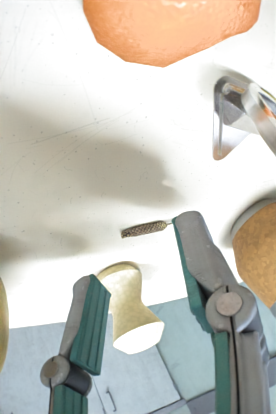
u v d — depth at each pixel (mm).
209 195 176
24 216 126
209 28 69
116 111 107
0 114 88
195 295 77
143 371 1398
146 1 62
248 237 194
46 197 124
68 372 93
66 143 108
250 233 193
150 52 80
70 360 96
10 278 155
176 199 164
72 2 70
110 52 88
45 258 155
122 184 138
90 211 142
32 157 106
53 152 109
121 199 145
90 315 115
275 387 853
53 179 118
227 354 58
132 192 145
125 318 165
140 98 107
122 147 121
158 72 101
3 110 87
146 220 167
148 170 138
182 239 99
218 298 71
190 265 87
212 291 76
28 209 124
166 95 110
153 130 121
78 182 126
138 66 96
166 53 80
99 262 180
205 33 71
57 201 128
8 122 91
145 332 157
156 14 65
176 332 1428
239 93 119
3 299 121
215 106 123
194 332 1304
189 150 139
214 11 64
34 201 123
